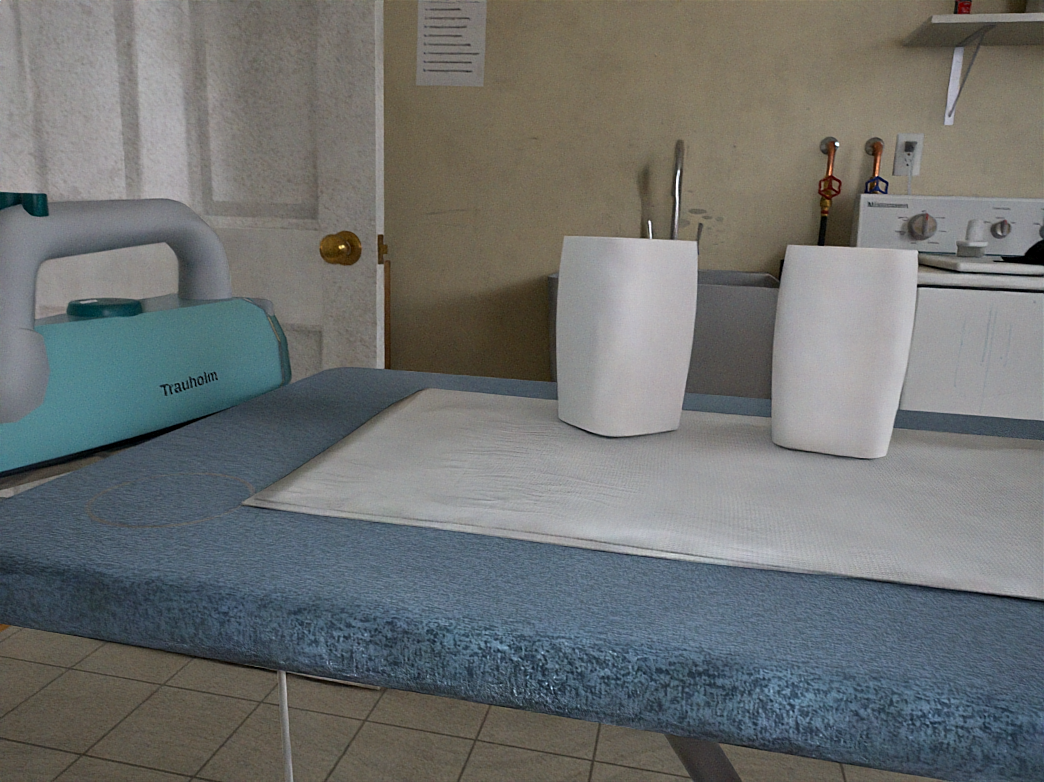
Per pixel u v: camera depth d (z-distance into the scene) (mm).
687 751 400
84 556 283
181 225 529
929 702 219
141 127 1544
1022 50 2086
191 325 511
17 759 1445
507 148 2430
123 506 330
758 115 2257
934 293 1502
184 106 1511
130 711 1591
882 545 307
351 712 1612
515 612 254
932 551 303
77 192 1614
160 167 1550
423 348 2623
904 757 221
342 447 410
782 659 232
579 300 443
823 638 244
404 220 2548
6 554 286
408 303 2602
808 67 2205
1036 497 371
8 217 405
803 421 425
